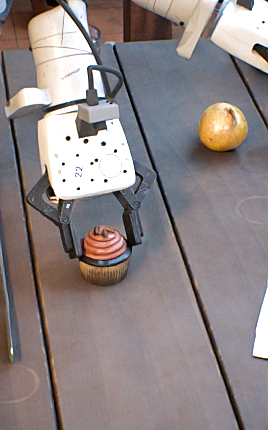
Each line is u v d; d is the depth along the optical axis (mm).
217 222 1580
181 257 1518
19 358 1351
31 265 1503
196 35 1534
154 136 1768
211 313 1420
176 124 1799
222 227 1570
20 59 1979
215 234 1557
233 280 1474
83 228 1567
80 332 1389
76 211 1601
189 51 1549
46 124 1440
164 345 1370
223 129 1694
